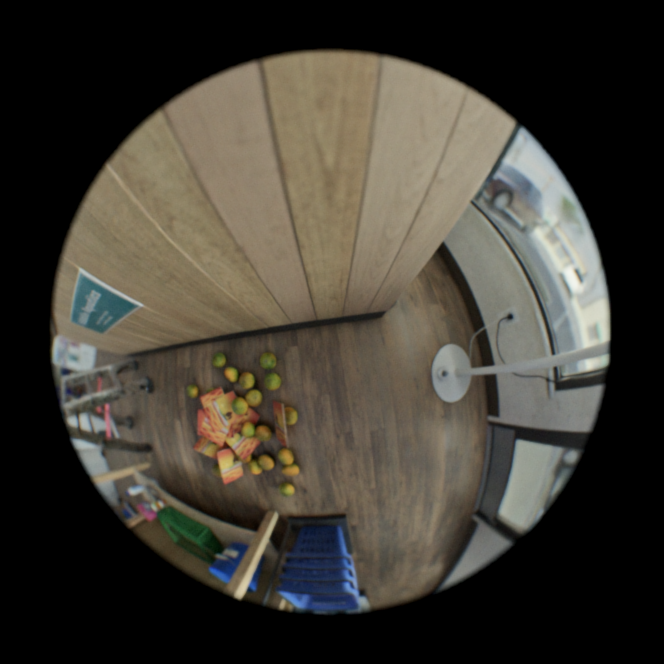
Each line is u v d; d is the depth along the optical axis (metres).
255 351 0.690
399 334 0.708
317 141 0.080
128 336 0.335
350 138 0.078
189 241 0.156
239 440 0.515
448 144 0.056
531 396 0.266
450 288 0.794
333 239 0.240
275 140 0.075
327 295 0.438
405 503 0.428
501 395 0.469
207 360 0.674
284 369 0.666
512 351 0.421
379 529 0.368
